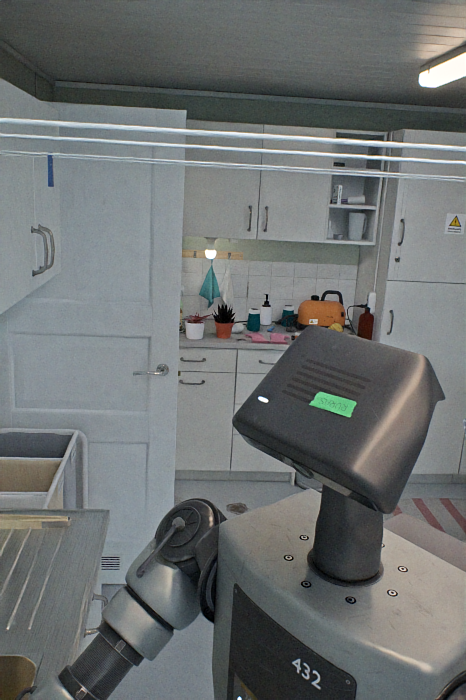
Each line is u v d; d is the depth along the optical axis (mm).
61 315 2418
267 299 3945
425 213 3376
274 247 3965
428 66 2560
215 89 3626
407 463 504
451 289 3500
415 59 2526
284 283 4022
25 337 2441
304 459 542
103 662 743
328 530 618
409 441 505
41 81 3335
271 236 3595
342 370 564
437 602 600
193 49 2571
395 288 3475
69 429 2420
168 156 2293
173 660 2344
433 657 528
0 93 1460
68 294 2408
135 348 2480
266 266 3984
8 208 1558
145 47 2584
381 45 2319
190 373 3516
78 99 3650
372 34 2165
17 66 2858
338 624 562
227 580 697
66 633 1200
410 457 505
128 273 2400
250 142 3450
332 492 607
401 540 704
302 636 589
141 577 770
